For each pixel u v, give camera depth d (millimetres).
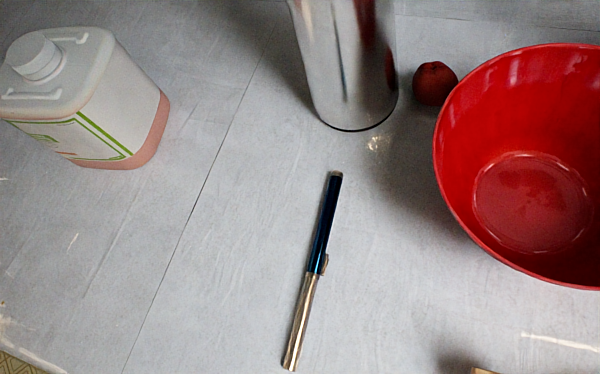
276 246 570
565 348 450
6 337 597
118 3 871
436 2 693
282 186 607
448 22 668
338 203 578
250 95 689
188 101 714
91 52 548
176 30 797
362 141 611
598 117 478
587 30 616
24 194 704
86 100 525
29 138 758
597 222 484
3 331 602
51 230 660
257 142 648
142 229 626
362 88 521
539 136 531
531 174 533
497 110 509
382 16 436
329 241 558
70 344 572
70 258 631
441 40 658
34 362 572
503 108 508
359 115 572
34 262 641
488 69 454
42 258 641
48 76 538
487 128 523
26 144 753
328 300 525
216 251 586
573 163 519
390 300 510
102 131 572
